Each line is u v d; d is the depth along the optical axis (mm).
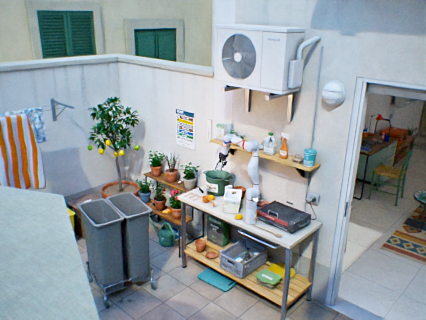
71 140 5000
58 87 4704
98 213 4074
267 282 3829
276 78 3275
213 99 4279
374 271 4524
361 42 3114
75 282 1053
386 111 7520
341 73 3282
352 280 4364
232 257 4278
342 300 4053
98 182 5455
